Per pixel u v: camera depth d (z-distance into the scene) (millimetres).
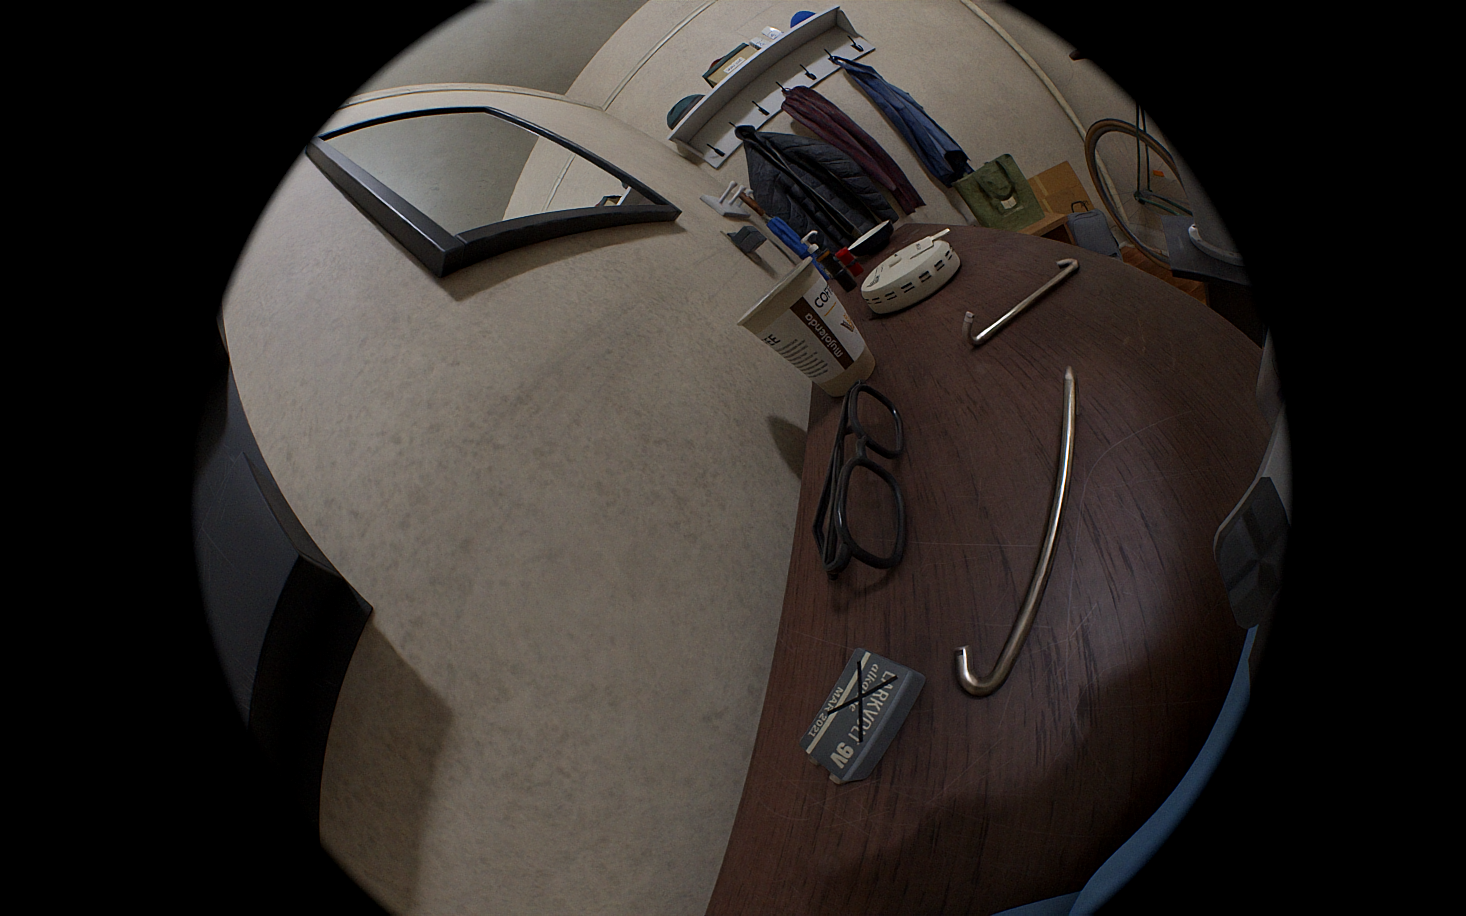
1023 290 141
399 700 56
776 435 330
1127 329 61
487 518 121
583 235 248
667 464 215
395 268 93
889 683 83
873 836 55
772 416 341
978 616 86
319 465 54
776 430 335
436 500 104
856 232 1131
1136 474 51
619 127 653
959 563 105
